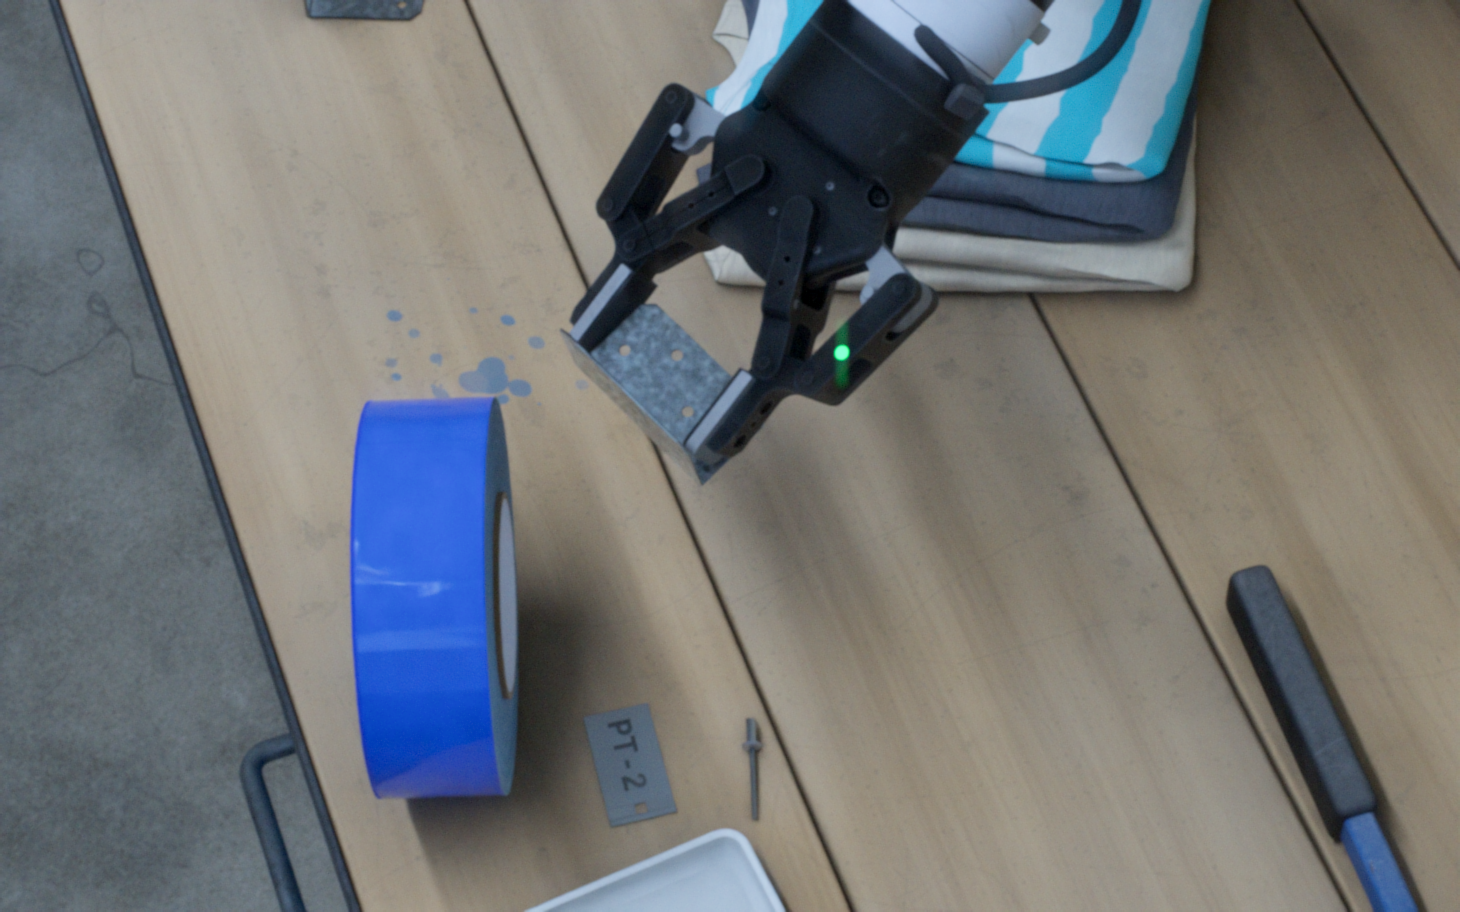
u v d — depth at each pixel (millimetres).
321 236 1492
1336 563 1382
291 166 1515
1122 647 1362
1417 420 1420
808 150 1285
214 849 2317
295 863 2310
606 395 1439
